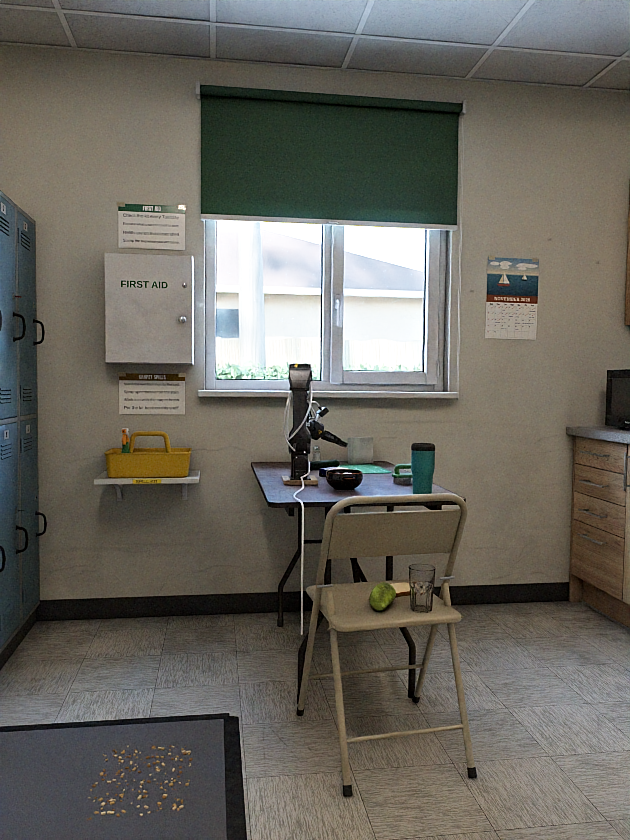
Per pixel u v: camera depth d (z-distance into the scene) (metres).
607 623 3.209
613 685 2.547
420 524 2.016
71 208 3.084
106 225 3.109
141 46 3.021
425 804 1.816
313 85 3.208
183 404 3.198
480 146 3.340
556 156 3.398
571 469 3.501
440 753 2.067
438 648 2.886
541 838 1.685
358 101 3.188
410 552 2.060
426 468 2.307
